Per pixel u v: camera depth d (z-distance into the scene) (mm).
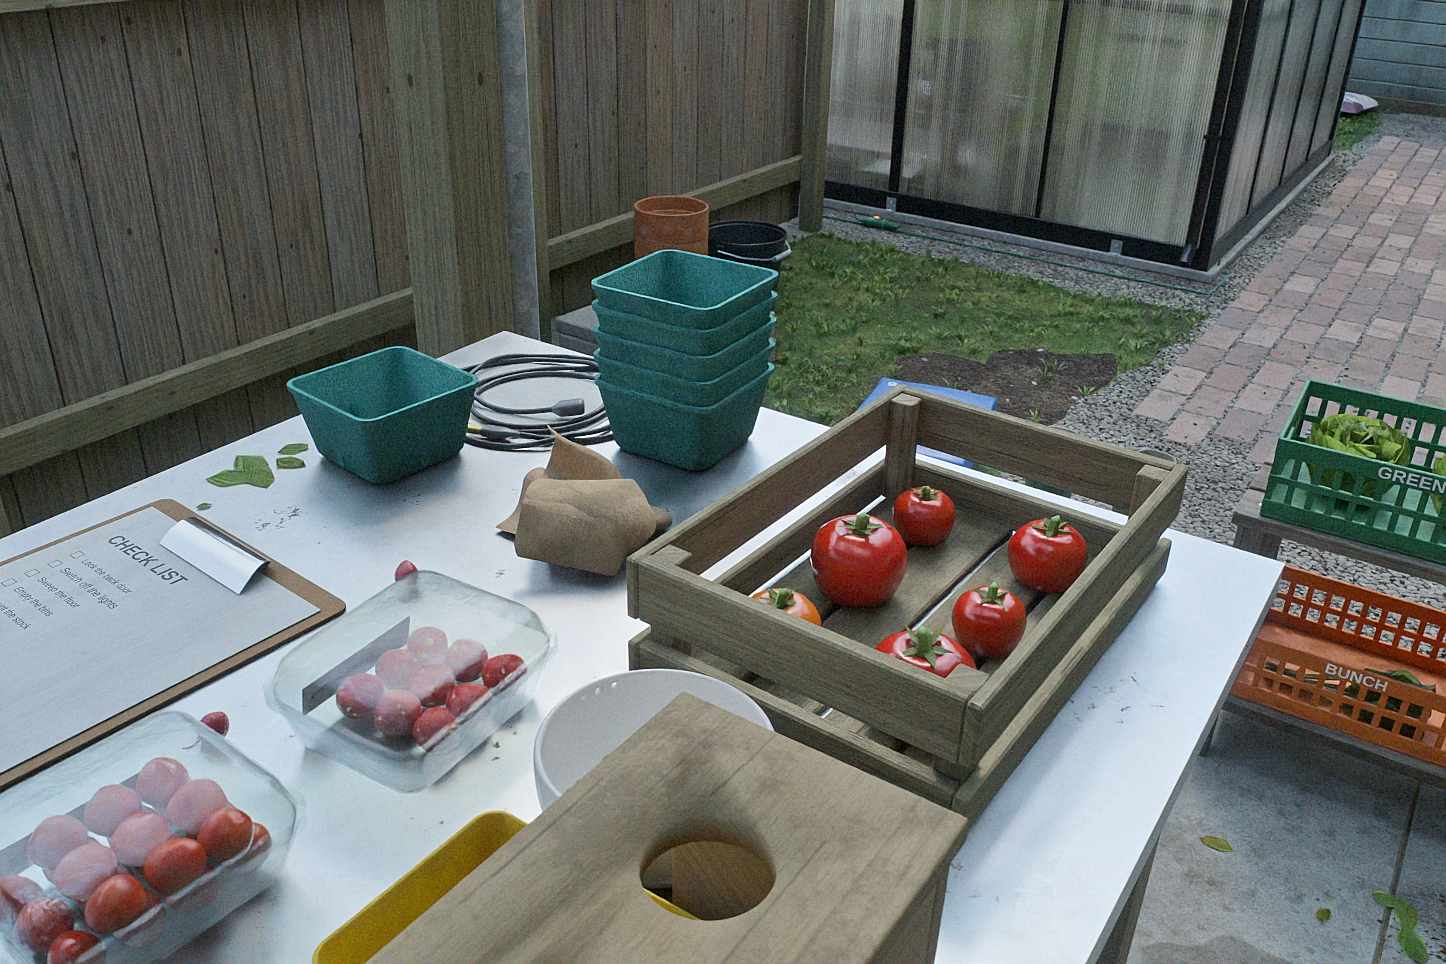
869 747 623
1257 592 824
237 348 2750
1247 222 4681
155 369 2602
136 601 774
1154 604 808
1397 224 5033
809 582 810
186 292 2613
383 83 2899
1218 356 3614
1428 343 3765
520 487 934
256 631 748
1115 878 589
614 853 416
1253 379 3462
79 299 2414
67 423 2424
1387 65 7379
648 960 376
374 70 2866
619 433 979
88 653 723
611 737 643
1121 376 3457
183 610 766
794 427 1042
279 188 2738
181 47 2445
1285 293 4167
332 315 2954
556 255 3549
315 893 568
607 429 1024
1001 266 4354
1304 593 2450
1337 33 5325
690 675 636
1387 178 5793
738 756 463
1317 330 3842
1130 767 662
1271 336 3782
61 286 2375
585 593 804
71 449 2447
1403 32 7264
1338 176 5795
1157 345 3649
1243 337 3767
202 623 754
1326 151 5983
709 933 386
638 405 949
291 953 537
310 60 2710
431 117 1360
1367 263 4520
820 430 1038
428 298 1479
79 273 2399
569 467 858
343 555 839
